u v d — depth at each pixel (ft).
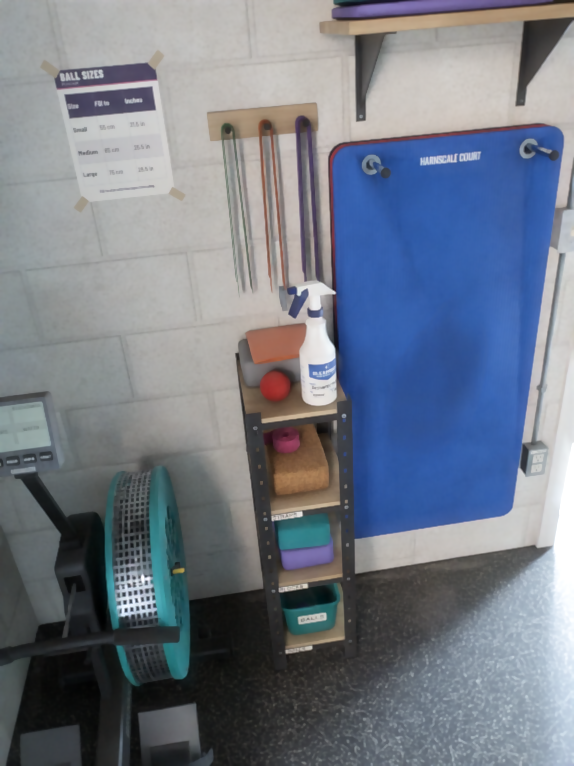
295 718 5.845
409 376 5.782
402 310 5.448
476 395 5.992
